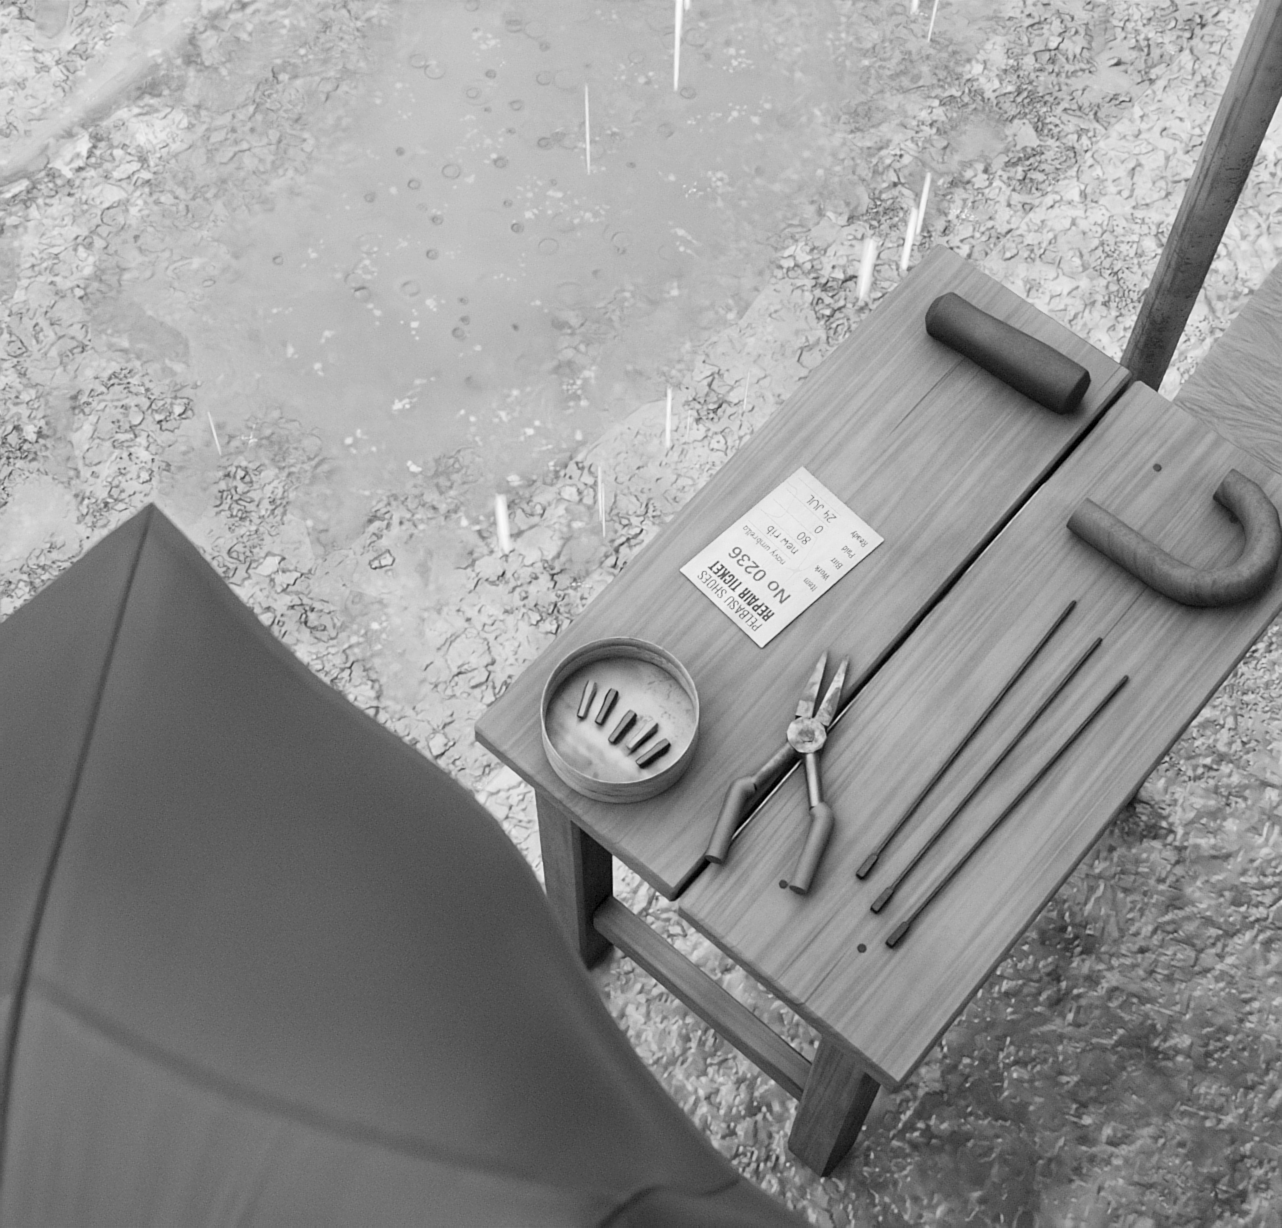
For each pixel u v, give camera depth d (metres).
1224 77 1.940
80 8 2.004
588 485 1.756
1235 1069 1.516
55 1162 0.456
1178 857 1.591
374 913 0.536
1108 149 1.901
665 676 1.196
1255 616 1.217
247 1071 0.478
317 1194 0.456
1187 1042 1.525
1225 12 1.976
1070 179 1.886
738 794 1.153
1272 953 1.556
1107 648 1.207
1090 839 1.154
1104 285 1.833
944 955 1.124
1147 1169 1.484
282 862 0.544
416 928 0.536
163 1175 0.456
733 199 1.906
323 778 0.583
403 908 0.542
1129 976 1.548
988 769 1.170
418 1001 0.509
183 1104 0.468
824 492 1.254
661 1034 1.529
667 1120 0.623
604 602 1.221
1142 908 1.572
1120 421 1.278
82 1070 0.470
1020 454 1.267
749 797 1.165
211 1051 0.481
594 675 1.196
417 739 1.651
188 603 0.636
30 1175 0.453
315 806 0.569
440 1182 0.460
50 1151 0.457
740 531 1.241
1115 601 1.221
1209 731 1.638
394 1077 0.484
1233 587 1.202
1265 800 1.612
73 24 1.997
